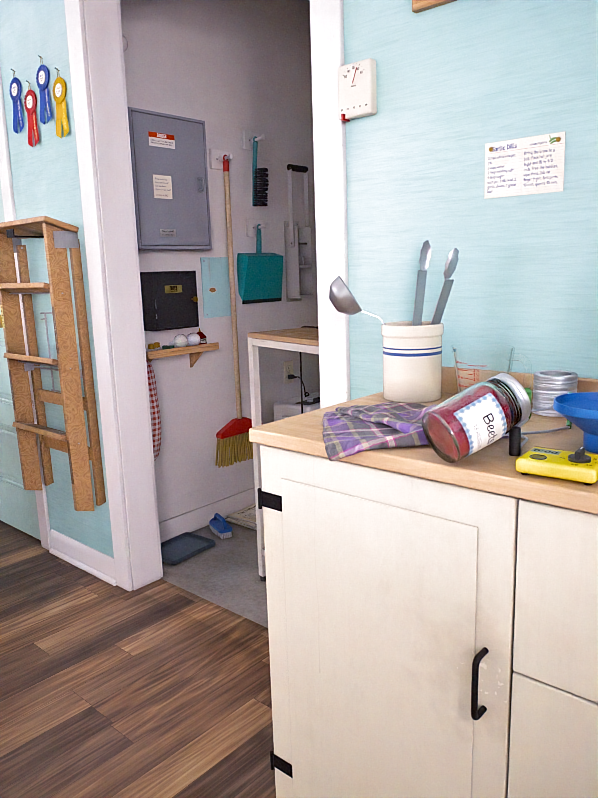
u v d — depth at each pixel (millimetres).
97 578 2478
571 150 1151
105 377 2236
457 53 1257
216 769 1504
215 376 2936
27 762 1541
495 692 896
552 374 1196
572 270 1184
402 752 1022
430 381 1281
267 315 3146
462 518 885
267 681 1824
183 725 1655
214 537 2831
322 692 1120
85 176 2120
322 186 1502
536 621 838
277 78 3034
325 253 1528
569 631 811
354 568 1026
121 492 2297
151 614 2204
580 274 1176
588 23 1099
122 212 2179
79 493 2311
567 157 1157
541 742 861
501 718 896
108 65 2085
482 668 903
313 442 1031
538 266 1223
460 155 1288
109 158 2122
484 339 1319
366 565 1008
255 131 2965
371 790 1081
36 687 1825
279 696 1202
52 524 2717
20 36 2272
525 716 871
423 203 1358
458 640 919
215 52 2748
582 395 986
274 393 3239
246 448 3072
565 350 1216
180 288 2627
